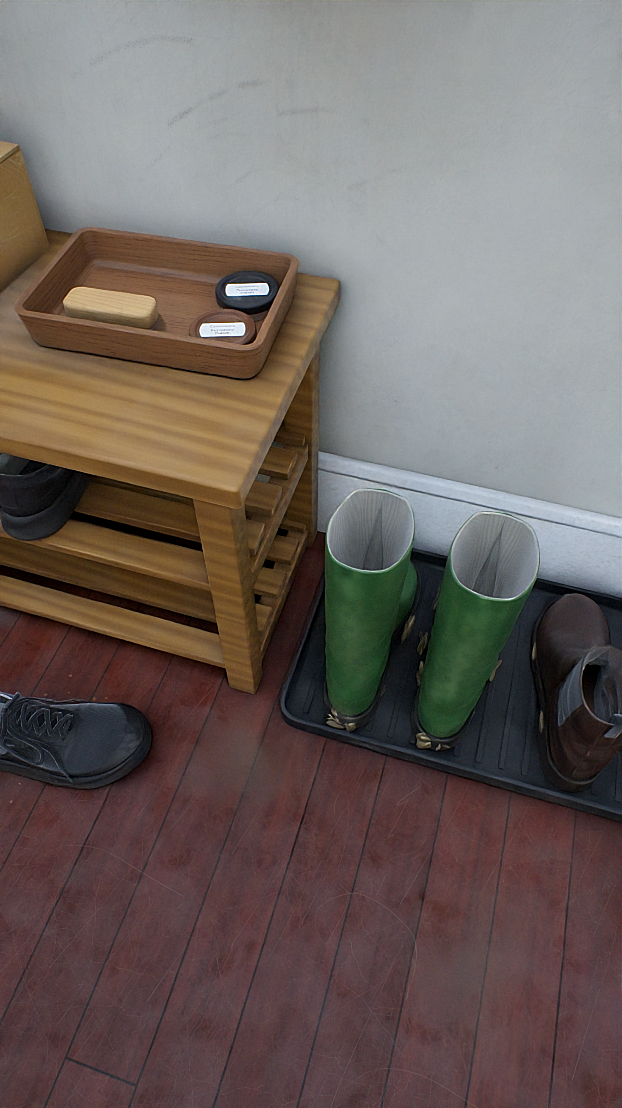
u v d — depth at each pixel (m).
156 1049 0.775
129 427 0.689
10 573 1.148
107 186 0.836
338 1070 0.765
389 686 1.028
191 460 0.663
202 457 0.666
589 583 1.102
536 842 0.905
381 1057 0.772
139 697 1.021
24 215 0.817
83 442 0.677
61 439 0.679
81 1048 0.775
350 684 0.886
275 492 0.921
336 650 0.834
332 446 1.058
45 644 1.071
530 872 0.884
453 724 0.907
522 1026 0.789
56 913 0.855
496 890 0.872
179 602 1.047
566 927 0.848
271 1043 0.779
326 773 0.957
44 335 0.740
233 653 0.942
